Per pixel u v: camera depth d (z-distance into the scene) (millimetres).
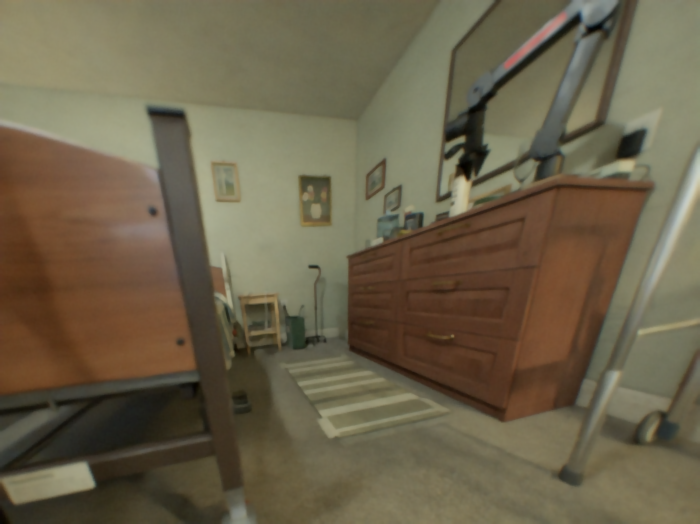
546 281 750
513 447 764
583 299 816
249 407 1119
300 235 2368
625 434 786
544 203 686
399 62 1648
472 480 650
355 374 1503
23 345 294
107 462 357
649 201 759
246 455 821
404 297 1299
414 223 1324
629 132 775
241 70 1641
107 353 320
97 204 274
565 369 901
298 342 2277
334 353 2060
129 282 303
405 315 1310
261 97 1876
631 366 837
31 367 302
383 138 1902
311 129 2138
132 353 327
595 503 560
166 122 263
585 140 872
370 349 1711
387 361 1578
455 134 837
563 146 929
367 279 1630
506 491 609
